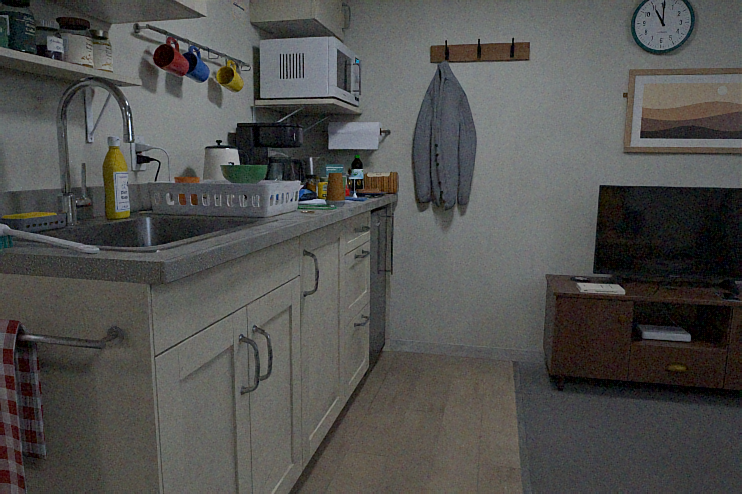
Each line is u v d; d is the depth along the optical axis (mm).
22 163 1343
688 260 2531
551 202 2831
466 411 2379
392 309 3121
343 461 1970
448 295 3033
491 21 2766
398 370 2848
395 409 2394
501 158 2856
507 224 2900
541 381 2713
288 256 1520
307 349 1715
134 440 952
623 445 2089
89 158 1570
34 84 1366
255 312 1322
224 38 2307
